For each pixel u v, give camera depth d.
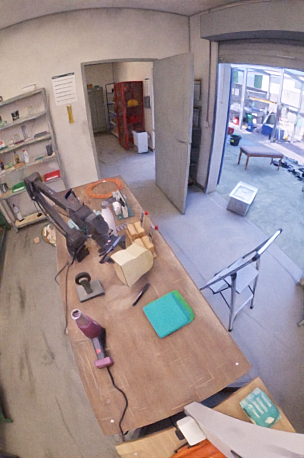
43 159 2.061
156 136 2.691
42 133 1.871
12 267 1.974
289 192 3.143
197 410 0.332
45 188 0.773
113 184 1.632
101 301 0.823
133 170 3.792
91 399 0.477
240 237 2.288
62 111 1.973
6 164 2.013
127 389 0.522
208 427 0.189
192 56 1.295
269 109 9.177
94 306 0.802
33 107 1.753
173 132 2.174
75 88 1.846
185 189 2.381
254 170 3.827
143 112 4.248
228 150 4.775
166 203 2.878
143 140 4.337
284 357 1.115
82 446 0.624
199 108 2.411
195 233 2.376
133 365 0.600
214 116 2.181
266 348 1.228
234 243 2.216
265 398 0.396
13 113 1.591
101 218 0.681
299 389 0.822
